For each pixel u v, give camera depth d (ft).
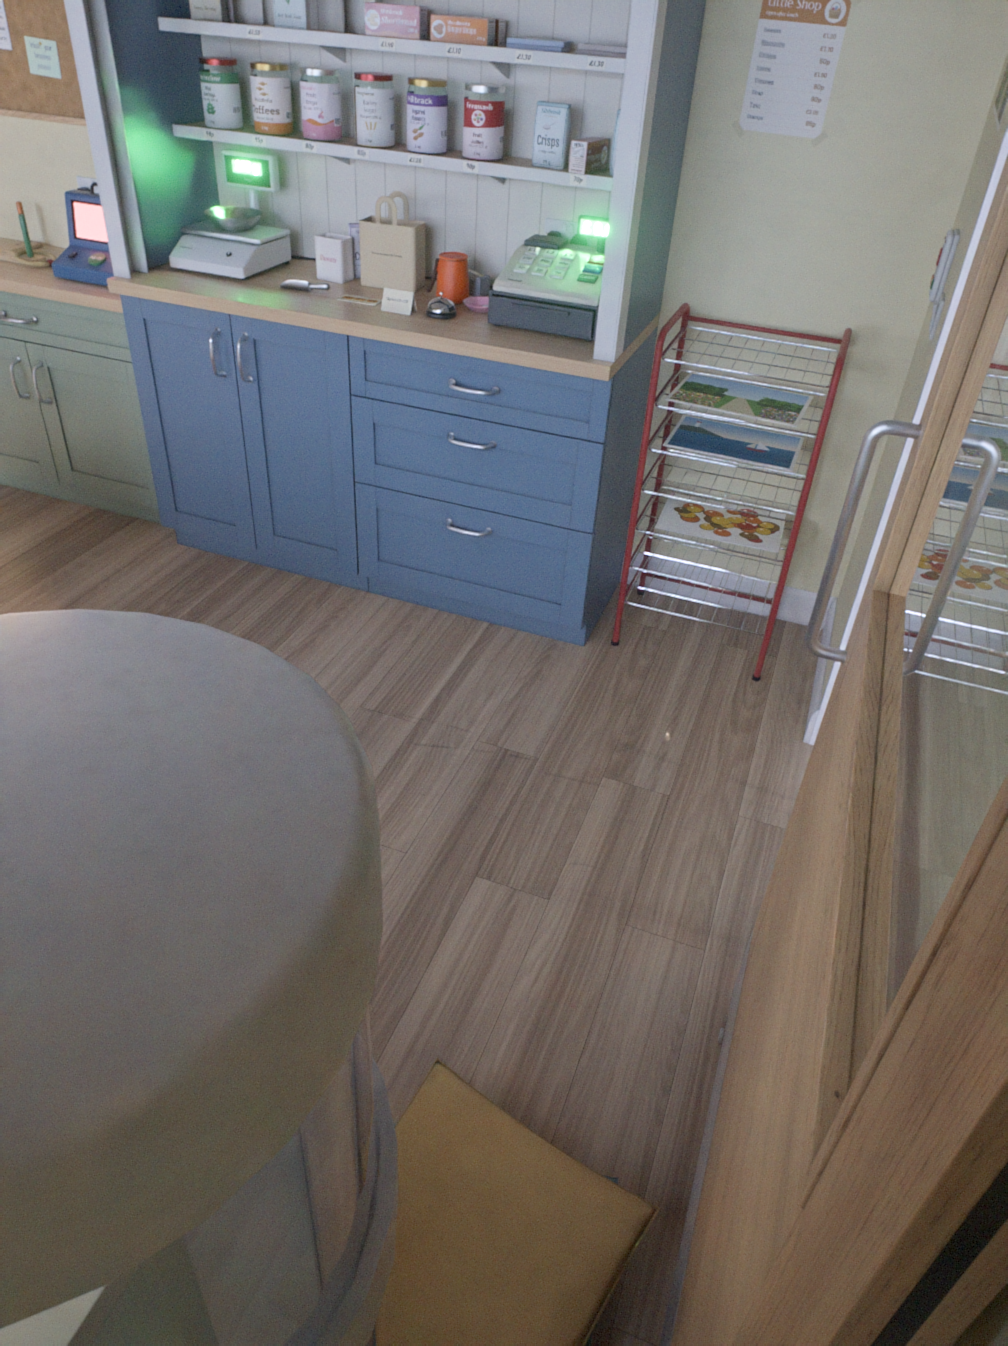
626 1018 6.273
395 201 9.403
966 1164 1.164
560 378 8.062
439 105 8.341
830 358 8.826
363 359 8.620
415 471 9.109
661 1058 6.053
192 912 0.558
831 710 4.587
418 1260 4.376
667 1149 5.579
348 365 8.713
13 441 11.235
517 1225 4.485
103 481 11.041
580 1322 4.305
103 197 8.626
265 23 8.917
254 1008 0.516
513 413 8.391
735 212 8.440
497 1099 5.769
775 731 8.824
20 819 0.598
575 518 8.748
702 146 8.249
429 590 9.811
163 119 9.004
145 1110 0.472
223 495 10.120
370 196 9.464
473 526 9.190
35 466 11.297
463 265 8.770
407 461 9.080
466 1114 4.894
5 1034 0.489
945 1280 1.311
